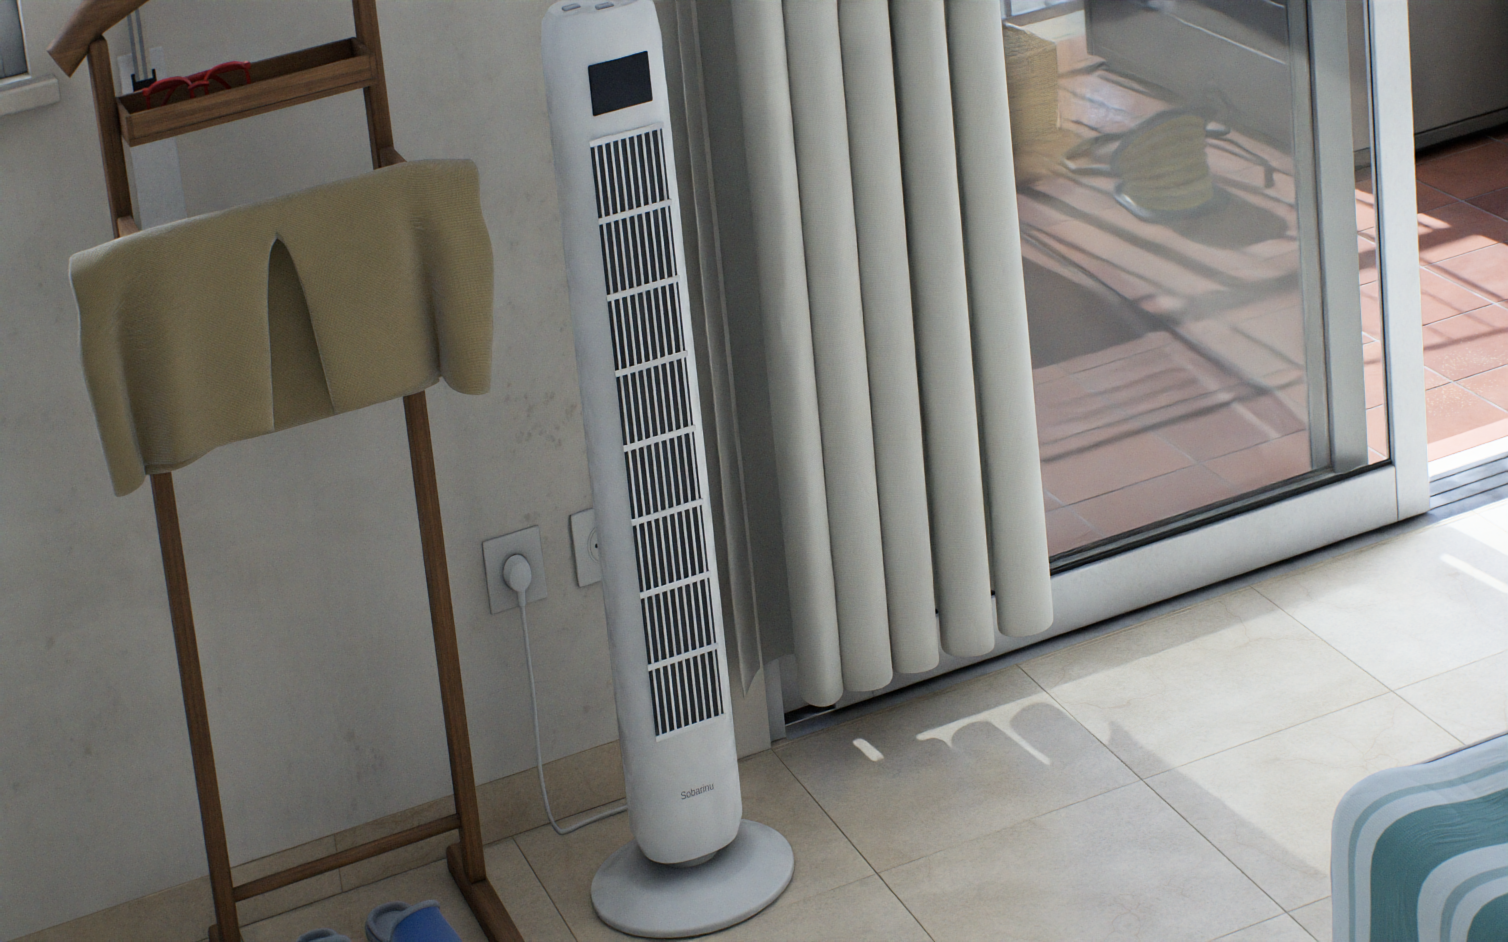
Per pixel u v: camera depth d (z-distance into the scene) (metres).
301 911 4.253
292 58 3.896
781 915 4.043
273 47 4.019
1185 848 4.038
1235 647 4.534
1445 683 4.334
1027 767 4.303
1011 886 4.019
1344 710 4.309
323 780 4.241
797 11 4.097
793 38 4.110
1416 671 4.380
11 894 4.117
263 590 4.158
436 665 4.267
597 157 3.831
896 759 4.384
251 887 4.067
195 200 4.022
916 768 4.350
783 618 4.454
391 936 4.059
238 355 3.757
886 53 4.148
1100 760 4.288
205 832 4.028
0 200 3.933
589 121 3.829
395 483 4.194
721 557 4.387
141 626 4.108
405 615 4.236
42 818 4.111
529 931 4.107
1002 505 4.371
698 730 4.038
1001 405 4.330
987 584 4.370
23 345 3.980
